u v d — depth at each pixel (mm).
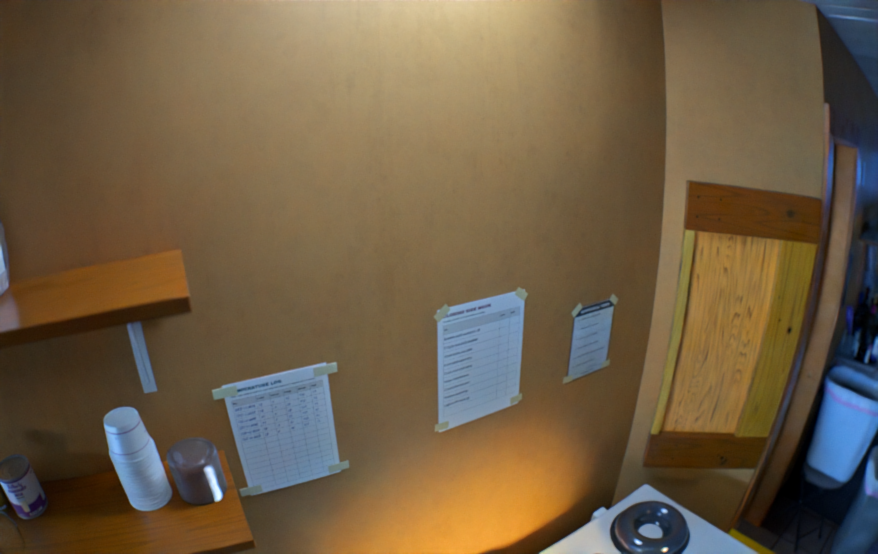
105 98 549
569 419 1247
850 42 1071
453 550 1164
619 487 1528
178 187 644
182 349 704
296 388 823
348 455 915
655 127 1145
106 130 563
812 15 893
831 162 1038
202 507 626
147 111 589
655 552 1058
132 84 565
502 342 1039
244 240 718
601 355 1241
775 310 1162
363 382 890
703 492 1431
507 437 1134
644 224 1206
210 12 592
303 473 872
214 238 692
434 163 851
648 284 1282
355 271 827
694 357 1311
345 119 750
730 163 1135
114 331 638
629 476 1504
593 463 1387
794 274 1114
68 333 404
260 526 852
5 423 547
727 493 1401
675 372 1343
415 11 754
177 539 552
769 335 1187
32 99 483
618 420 1390
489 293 987
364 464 940
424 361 948
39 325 383
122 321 435
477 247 943
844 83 1139
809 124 1008
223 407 761
